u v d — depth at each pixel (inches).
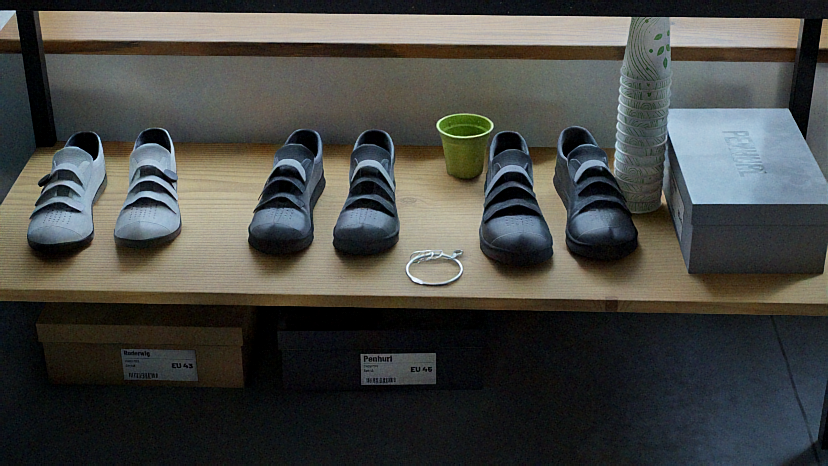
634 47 85.40
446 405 89.95
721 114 91.72
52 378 91.96
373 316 90.24
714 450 85.87
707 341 96.04
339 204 91.40
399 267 84.54
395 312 90.63
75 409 89.80
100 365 91.30
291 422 88.51
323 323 89.57
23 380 92.55
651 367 93.44
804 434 87.18
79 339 90.17
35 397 90.93
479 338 89.25
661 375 92.65
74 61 98.29
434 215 90.06
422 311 90.71
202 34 96.89
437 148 98.38
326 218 89.80
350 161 89.81
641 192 89.41
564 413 89.16
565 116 98.75
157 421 88.67
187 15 100.02
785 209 81.40
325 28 97.73
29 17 94.22
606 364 93.77
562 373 92.91
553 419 88.63
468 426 88.06
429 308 82.16
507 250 83.21
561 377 92.52
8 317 99.10
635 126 87.39
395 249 86.39
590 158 88.74
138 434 87.54
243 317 90.22
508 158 88.50
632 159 88.55
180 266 84.78
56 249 84.63
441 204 91.33
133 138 100.99
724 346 95.51
